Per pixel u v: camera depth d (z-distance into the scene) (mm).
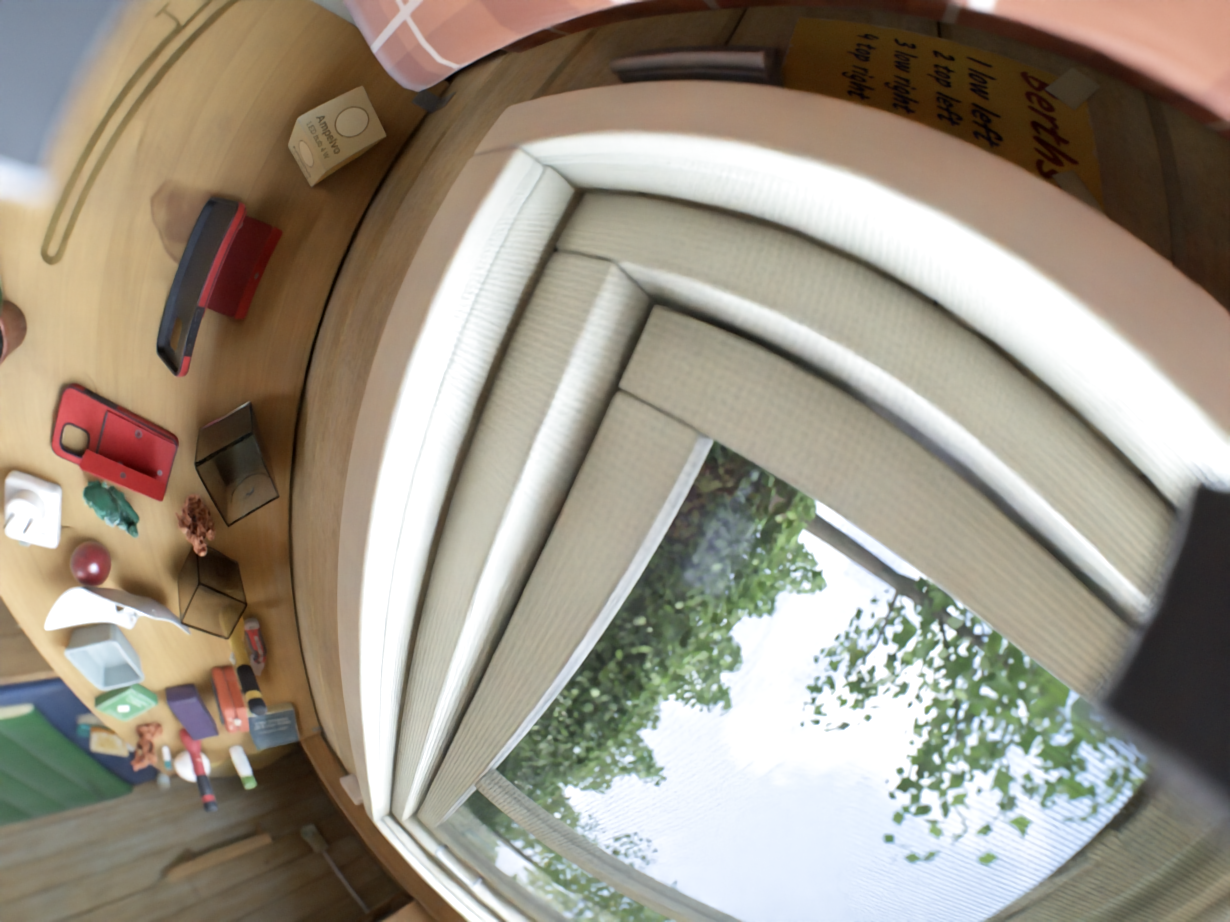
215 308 173
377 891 411
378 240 232
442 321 108
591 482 162
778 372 119
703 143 57
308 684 455
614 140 71
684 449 140
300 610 383
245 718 250
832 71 52
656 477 146
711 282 102
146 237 83
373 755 196
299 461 322
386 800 291
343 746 407
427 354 111
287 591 374
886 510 93
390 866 286
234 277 176
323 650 328
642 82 62
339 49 106
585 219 127
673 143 62
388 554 136
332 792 390
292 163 162
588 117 72
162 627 181
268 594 344
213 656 260
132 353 113
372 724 176
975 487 69
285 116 123
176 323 146
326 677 349
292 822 493
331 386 258
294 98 116
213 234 128
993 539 60
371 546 126
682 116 57
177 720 181
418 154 221
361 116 141
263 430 282
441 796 267
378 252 228
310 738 489
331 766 455
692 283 107
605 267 122
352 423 224
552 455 151
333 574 261
